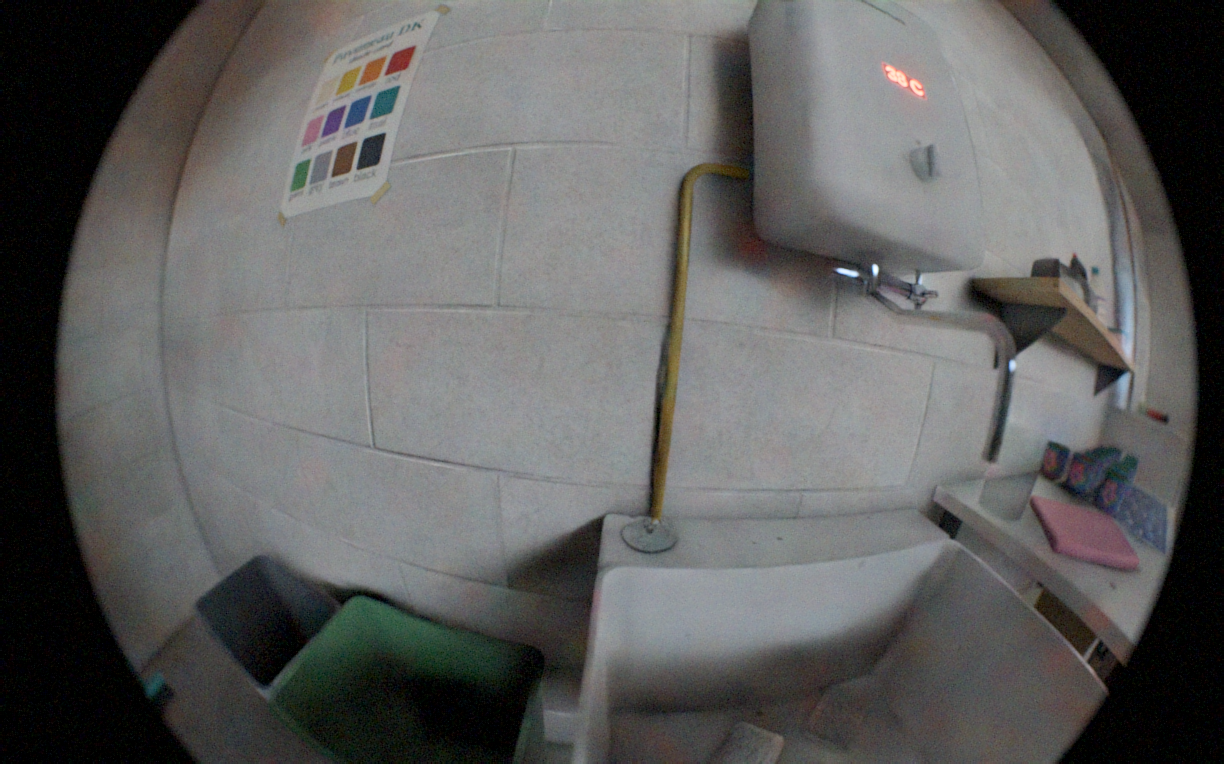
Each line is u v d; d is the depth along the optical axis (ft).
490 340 1.455
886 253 0.990
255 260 1.359
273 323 1.441
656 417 1.508
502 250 1.383
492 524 1.626
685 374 1.472
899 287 1.050
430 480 1.589
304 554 1.770
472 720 1.787
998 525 1.013
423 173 1.307
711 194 1.328
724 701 1.329
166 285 1.339
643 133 1.279
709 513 1.594
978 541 1.687
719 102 1.237
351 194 1.309
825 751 0.910
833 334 1.428
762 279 1.392
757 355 1.452
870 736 0.901
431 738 1.793
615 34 1.161
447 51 1.158
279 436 1.581
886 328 1.414
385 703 1.478
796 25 0.657
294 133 1.196
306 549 1.757
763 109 1.035
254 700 0.985
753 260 1.377
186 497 1.762
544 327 1.443
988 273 1.323
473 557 1.673
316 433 1.564
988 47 0.826
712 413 1.502
